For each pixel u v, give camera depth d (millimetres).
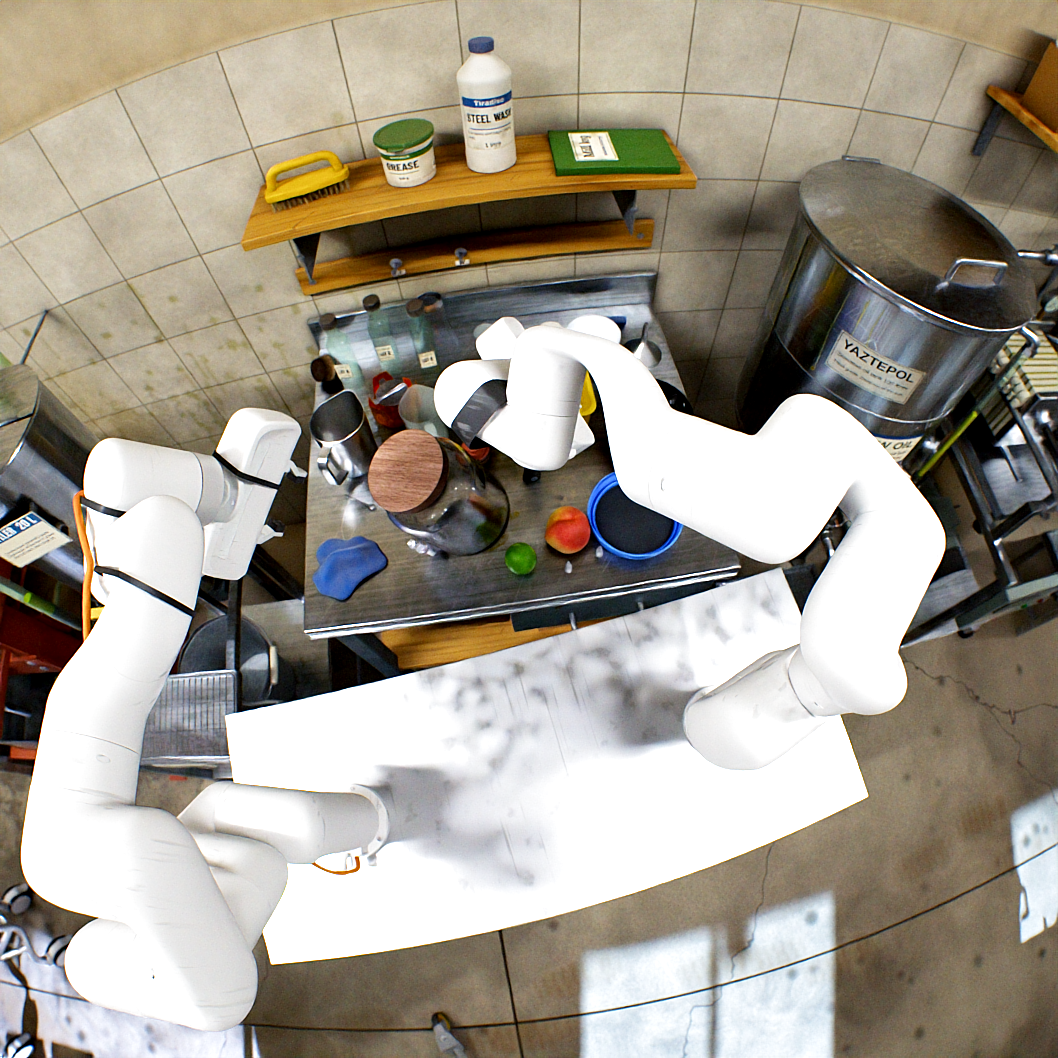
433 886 810
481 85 704
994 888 1425
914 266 745
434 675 962
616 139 880
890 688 376
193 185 846
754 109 899
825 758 885
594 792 877
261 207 850
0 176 663
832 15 709
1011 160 965
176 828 312
